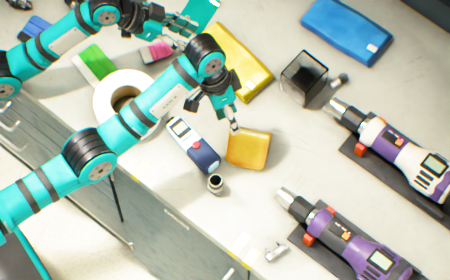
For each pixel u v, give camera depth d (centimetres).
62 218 341.5
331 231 232.1
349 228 233.5
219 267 263.0
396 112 249.3
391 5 257.8
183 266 289.0
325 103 250.8
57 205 343.0
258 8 259.2
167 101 218.2
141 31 239.0
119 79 249.1
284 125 249.5
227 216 243.2
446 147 246.0
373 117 248.3
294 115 250.2
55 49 241.0
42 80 255.8
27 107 272.0
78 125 251.8
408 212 241.6
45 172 219.2
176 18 246.4
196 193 245.3
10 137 322.8
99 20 234.3
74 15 236.2
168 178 246.7
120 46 257.7
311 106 250.7
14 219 218.9
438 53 253.4
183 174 246.9
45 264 337.0
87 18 234.9
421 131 247.5
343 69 253.3
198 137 246.5
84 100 253.7
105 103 247.3
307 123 249.4
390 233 240.2
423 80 251.4
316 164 246.2
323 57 254.5
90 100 253.7
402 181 243.1
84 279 334.9
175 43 242.7
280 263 239.2
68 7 261.6
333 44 253.9
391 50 254.2
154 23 238.9
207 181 246.1
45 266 336.8
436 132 247.3
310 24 254.3
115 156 220.8
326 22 254.3
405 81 251.6
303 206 235.0
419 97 250.2
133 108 218.5
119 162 248.5
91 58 256.2
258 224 242.3
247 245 240.8
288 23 257.6
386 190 243.5
